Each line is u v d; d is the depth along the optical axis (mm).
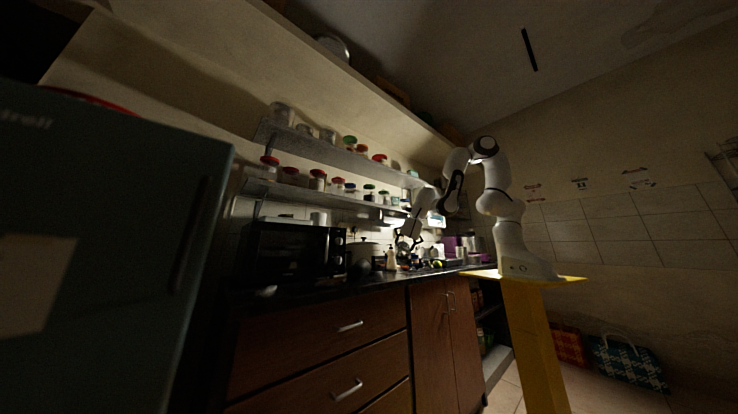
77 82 754
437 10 1392
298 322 563
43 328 287
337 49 1243
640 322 1460
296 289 644
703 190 1370
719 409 1110
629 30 1513
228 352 457
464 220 2619
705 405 1138
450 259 1366
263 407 467
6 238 285
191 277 404
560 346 1599
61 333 295
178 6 844
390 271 1127
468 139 2861
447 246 2029
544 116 2194
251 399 456
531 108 2311
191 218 389
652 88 1643
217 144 494
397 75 1922
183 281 394
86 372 301
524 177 2222
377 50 1678
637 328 1465
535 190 2118
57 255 309
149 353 345
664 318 1389
